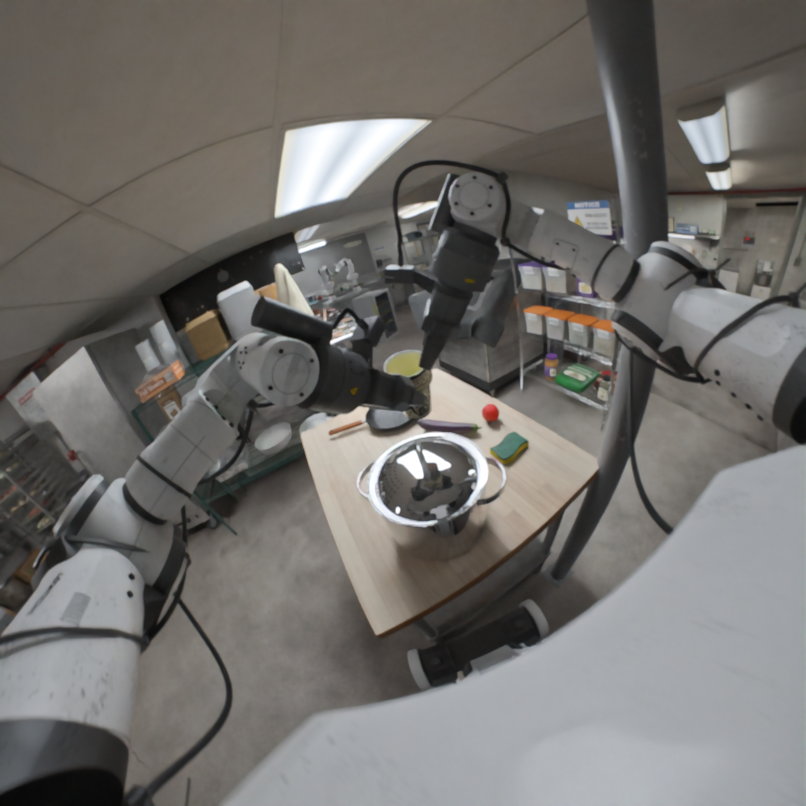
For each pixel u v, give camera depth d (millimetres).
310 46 199
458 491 464
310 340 297
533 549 981
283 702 722
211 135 348
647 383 404
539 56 251
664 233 242
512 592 1046
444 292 343
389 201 2061
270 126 427
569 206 1072
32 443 1072
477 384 2420
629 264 208
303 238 3255
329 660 928
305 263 5386
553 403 2118
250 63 194
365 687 792
